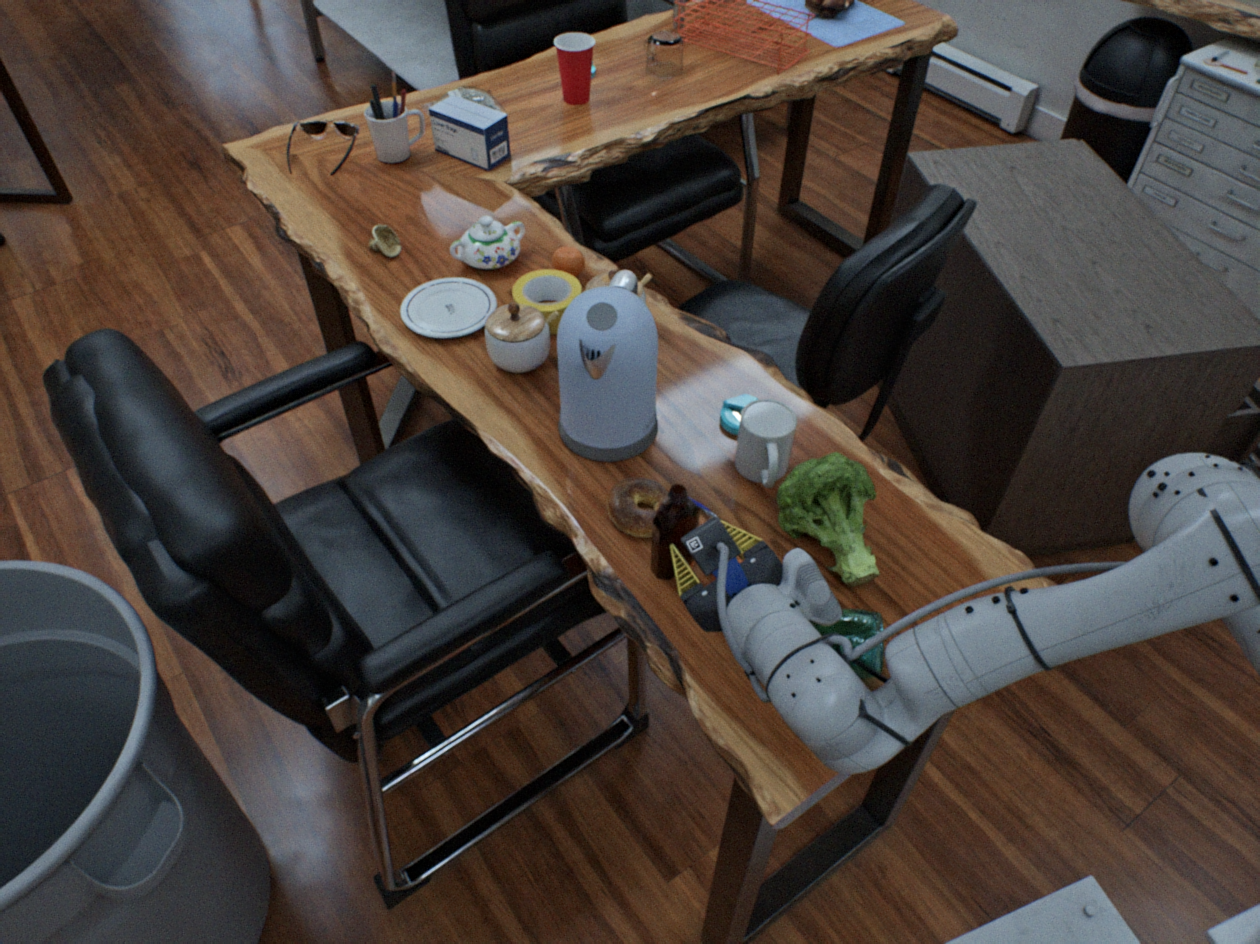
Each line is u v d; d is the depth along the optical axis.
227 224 3.188
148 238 3.129
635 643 1.696
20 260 3.041
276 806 1.829
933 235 1.577
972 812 1.829
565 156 2.008
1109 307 1.865
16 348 2.746
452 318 1.616
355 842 1.783
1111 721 1.961
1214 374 1.832
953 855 1.773
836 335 1.621
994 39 3.588
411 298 1.644
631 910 1.703
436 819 1.814
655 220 2.432
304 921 1.687
